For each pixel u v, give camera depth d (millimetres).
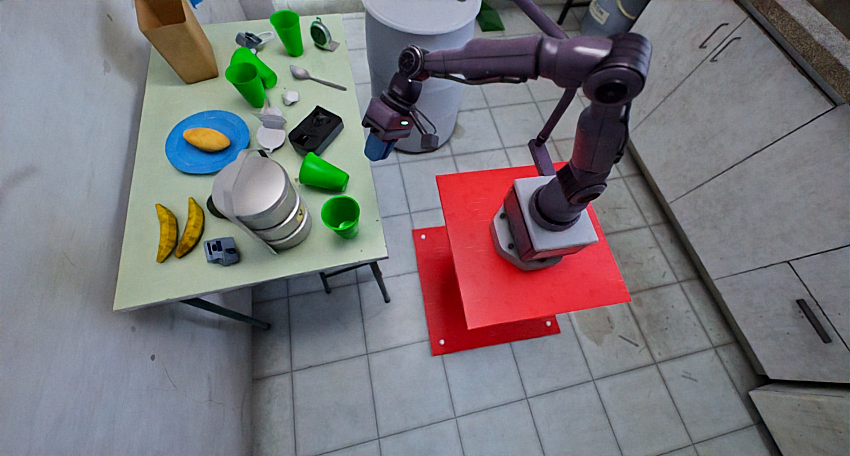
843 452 1072
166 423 797
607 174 603
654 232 1681
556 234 775
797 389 1238
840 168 1017
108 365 668
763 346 1320
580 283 912
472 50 449
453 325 1405
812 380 1180
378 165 1733
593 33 2080
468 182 1025
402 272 1500
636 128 1745
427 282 1475
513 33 2260
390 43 1188
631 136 1787
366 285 1463
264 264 720
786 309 1221
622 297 904
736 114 1271
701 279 1590
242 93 836
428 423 1259
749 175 1264
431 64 495
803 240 1136
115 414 664
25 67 606
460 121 1898
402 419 1258
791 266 1186
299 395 1268
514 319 858
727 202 1360
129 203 757
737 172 1303
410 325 1405
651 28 1560
